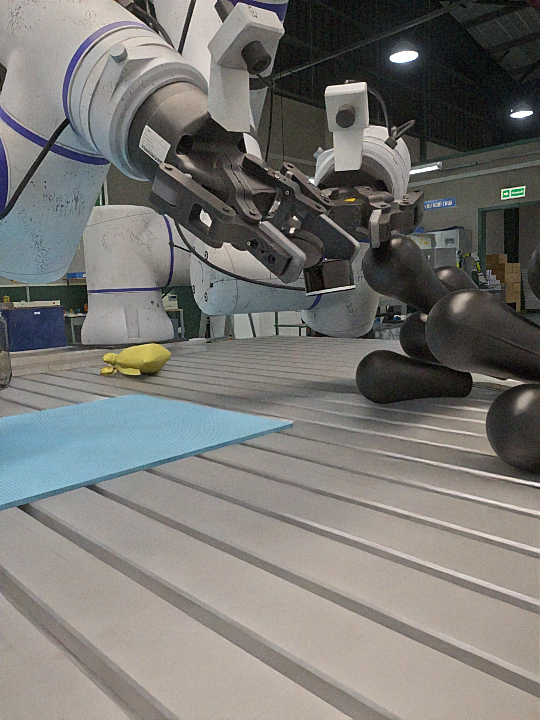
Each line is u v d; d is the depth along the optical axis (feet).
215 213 1.120
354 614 0.790
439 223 32.127
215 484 1.345
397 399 2.125
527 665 0.672
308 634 0.749
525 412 1.265
